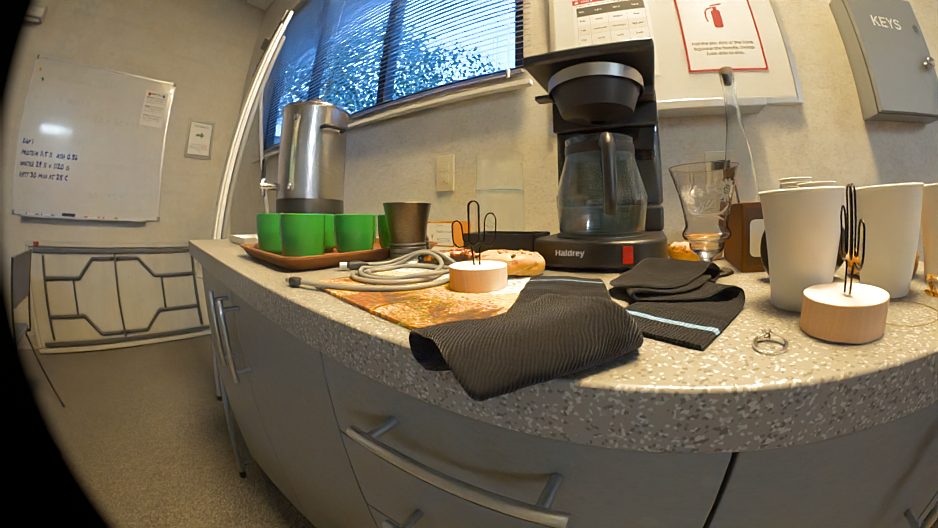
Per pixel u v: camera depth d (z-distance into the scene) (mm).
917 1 344
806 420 81
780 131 590
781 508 97
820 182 367
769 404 90
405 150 1001
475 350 127
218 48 1590
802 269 161
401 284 299
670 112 657
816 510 83
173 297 1210
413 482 211
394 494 223
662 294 237
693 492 126
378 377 171
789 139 581
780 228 176
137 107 964
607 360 134
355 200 1095
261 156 1004
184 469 322
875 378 69
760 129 610
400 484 219
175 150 1345
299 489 349
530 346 127
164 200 1259
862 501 63
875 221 144
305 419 291
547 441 166
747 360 118
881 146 467
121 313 729
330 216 520
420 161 971
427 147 963
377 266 392
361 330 178
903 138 432
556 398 126
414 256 422
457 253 449
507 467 176
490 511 179
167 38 1096
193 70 1406
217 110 1687
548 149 809
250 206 1603
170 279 1221
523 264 343
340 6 1258
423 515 208
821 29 531
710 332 154
